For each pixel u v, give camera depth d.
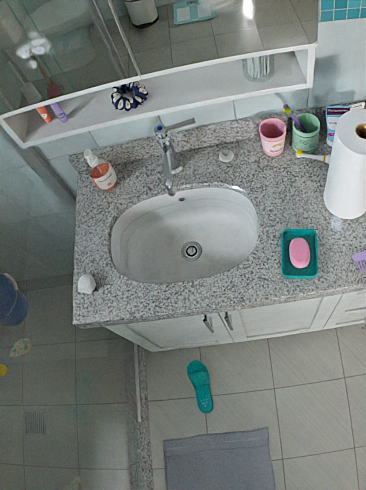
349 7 0.758
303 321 1.422
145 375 1.770
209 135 1.121
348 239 0.965
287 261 0.970
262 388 1.646
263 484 1.475
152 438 1.653
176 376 1.744
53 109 0.877
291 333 1.572
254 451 1.540
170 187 0.997
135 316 1.006
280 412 1.589
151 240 1.256
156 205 1.203
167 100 0.878
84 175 1.221
